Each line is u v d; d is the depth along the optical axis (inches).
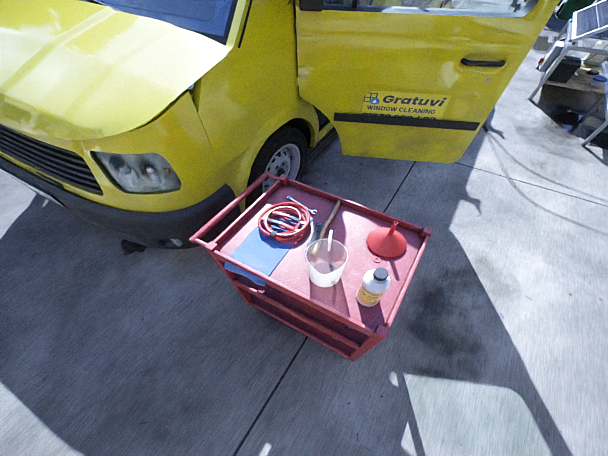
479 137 103.87
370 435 46.81
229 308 60.88
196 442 46.09
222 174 50.02
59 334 57.13
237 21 38.26
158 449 45.49
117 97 34.77
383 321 30.07
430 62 49.68
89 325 58.34
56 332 57.39
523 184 87.25
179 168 41.55
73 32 41.10
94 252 70.06
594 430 47.42
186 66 36.80
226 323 58.77
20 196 82.65
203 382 51.71
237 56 40.33
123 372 52.71
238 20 38.19
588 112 109.19
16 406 49.15
